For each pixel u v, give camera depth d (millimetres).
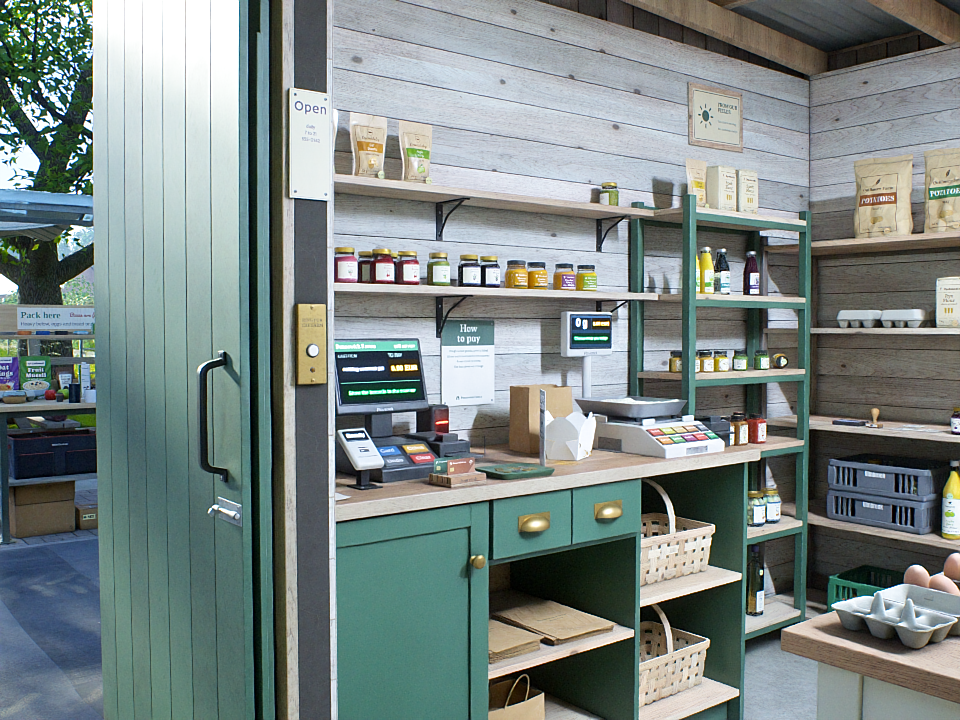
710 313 3722
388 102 2771
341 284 2465
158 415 1962
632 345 3410
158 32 1920
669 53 3532
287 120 1704
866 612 1410
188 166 1797
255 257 1640
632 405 2833
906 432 3372
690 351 3205
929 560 3729
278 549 1748
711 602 3049
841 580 3631
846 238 3992
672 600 3181
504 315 3068
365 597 2077
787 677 3368
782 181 4001
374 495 2117
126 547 2162
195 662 1830
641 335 3401
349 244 2704
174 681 1930
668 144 3541
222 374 1685
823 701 1399
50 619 4049
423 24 2839
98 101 2267
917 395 3758
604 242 3343
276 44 1711
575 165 3246
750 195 3511
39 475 5696
